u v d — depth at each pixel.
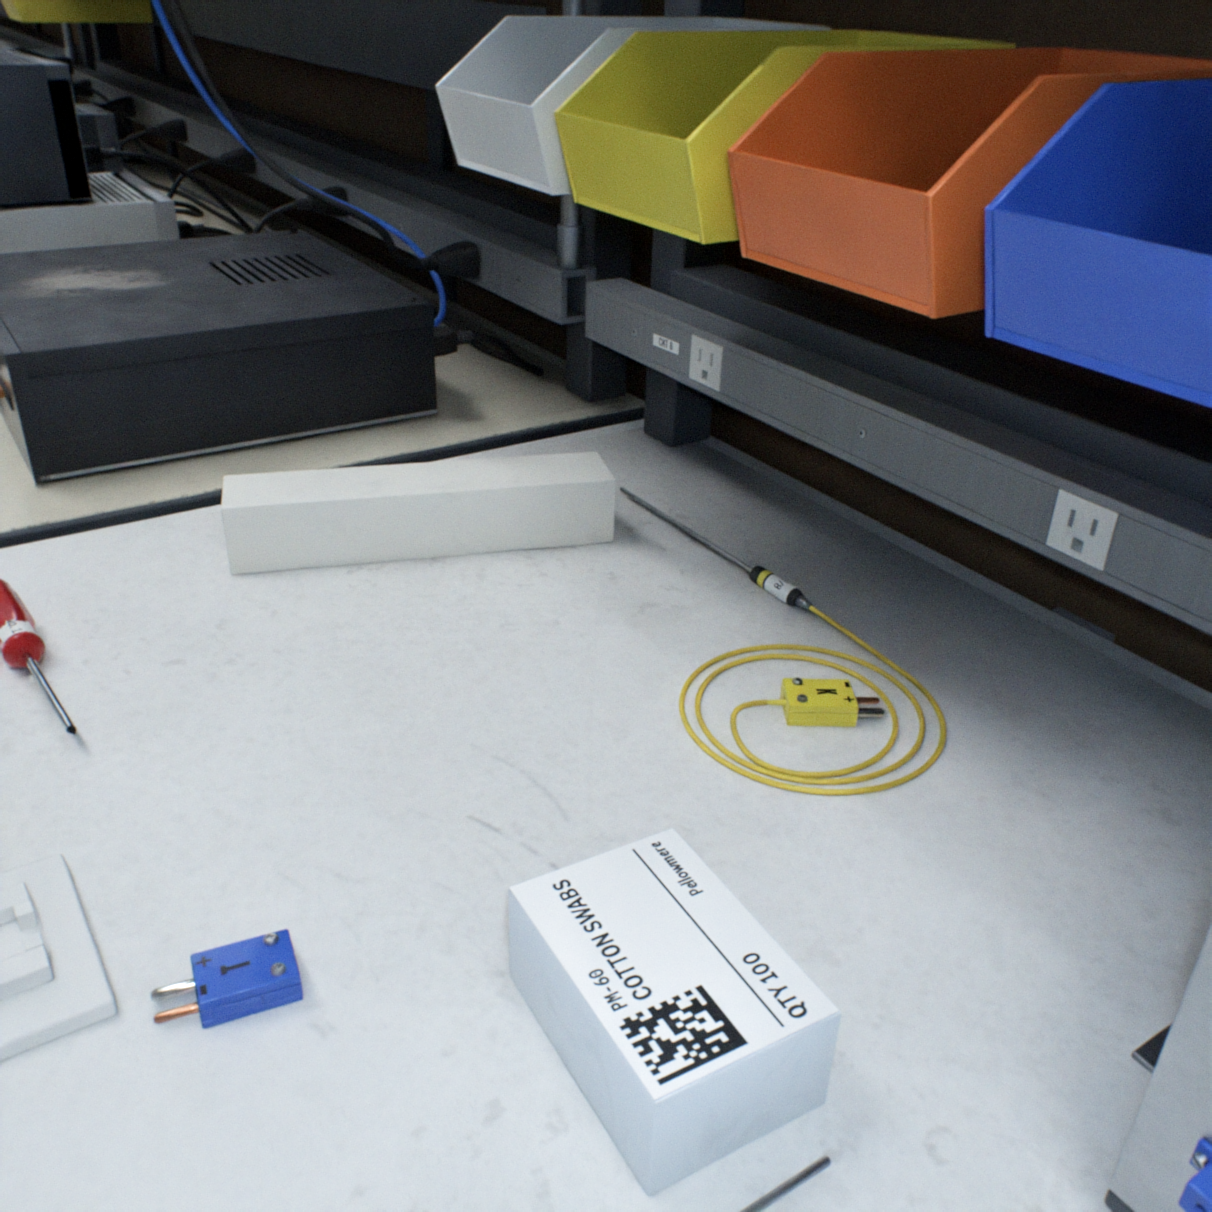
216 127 1.527
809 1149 0.368
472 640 0.635
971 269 0.391
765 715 0.581
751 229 0.454
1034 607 0.690
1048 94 0.375
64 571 0.690
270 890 0.461
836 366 0.697
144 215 1.239
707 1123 0.349
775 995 0.365
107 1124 0.368
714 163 0.470
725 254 0.880
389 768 0.533
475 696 0.587
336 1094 0.380
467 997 0.417
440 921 0.449
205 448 0.844
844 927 0.454
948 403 0.642
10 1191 0.347
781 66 0.468
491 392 0.999
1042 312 0.352
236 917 0.448
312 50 1.232
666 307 0.804
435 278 1.047
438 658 0.618
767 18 0.782
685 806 0.516
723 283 0.792
